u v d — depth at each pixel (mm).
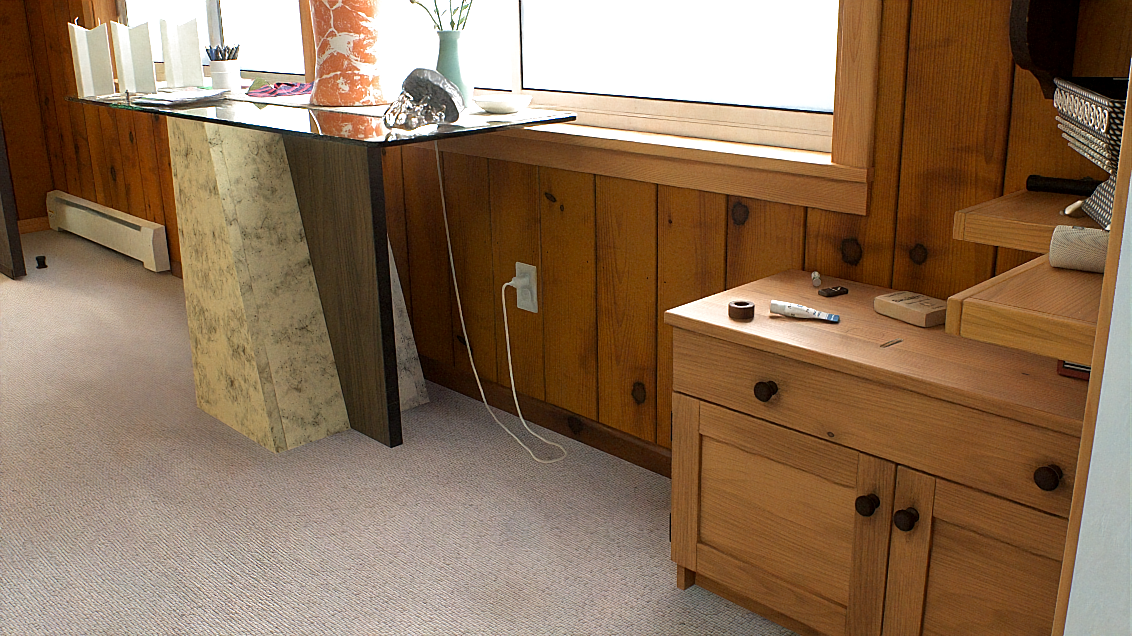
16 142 4703
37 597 1857
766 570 1675
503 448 2435
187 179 2485
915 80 1668
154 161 3929
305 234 2513
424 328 2851
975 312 1014
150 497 2229
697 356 1667
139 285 3878
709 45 2078
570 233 2341
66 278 4001
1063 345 958
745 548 1698
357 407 2519
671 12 2128
